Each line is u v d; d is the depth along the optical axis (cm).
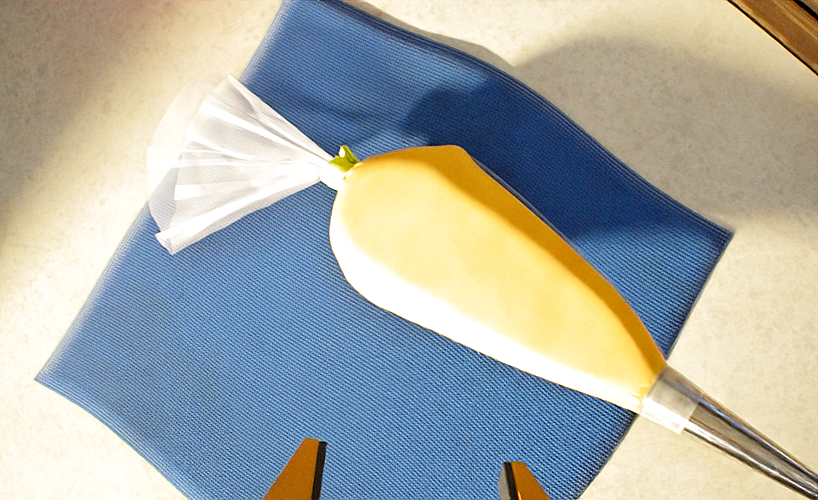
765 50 35.8
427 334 37.3
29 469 41.1
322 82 40.1
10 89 44.6
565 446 35.2
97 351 40.9
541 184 37.1
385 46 39.7
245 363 39.1
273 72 40.8
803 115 35.0
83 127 43.1
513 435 35.9
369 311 38.1
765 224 34.8
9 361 42.2
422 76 39.0
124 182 42.0
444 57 38.8
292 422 38.2
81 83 43.5
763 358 34.0
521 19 38.5
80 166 42.8
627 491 34.5
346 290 38.5
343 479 37.2
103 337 40.9
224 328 39.5
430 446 36.6
